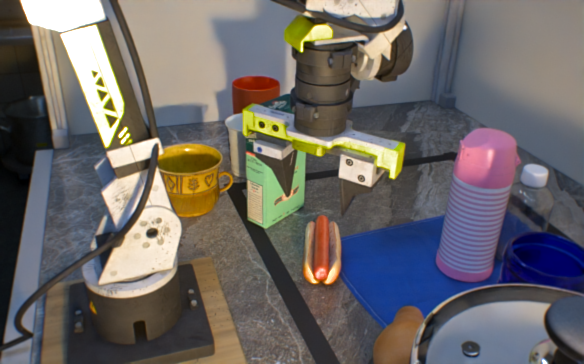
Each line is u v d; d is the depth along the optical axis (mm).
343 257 739
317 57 517
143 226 512
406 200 881
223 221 811
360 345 599
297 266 720
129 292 524
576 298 344
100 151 1009
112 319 540
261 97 974
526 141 1058
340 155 570
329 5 489
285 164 624
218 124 1137
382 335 538
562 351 317
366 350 592
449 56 1239
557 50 957
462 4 1180
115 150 468
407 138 1100
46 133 2589
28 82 2814
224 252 743
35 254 732
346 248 757
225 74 1112
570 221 838
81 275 691
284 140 611
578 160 944
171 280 555
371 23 515
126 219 505
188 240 765
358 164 563
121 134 464
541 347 357
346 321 631
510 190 651
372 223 817
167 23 1030
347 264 725
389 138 1098
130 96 454
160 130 1101
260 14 1079
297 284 687
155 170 474
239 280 691
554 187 933
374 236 785
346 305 655
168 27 1034
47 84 982
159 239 525
